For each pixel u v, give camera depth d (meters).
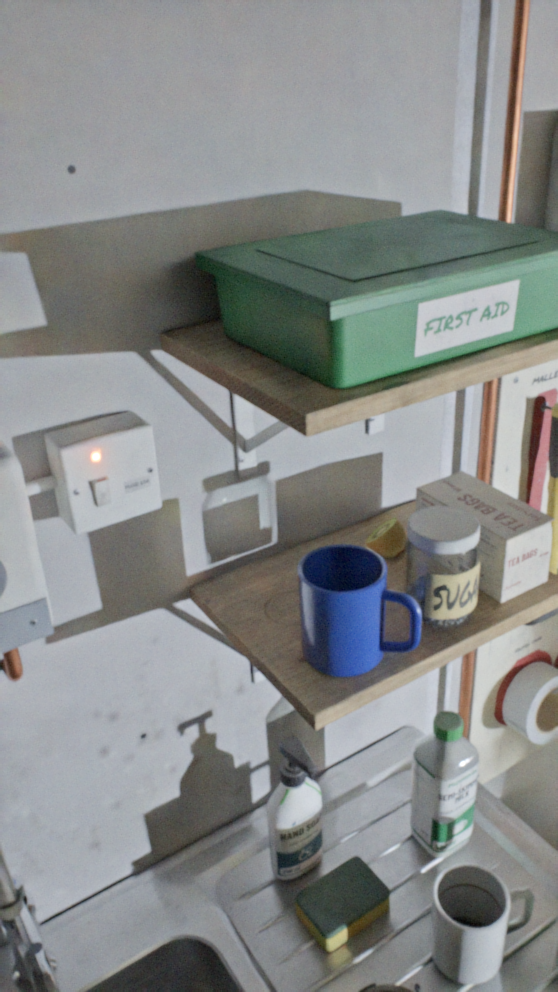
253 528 0.917
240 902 0.990
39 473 0.752
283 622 0.834
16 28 0.608
